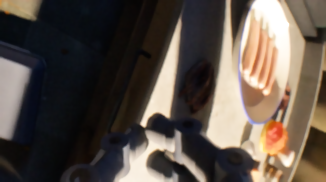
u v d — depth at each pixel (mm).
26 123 992
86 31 1229
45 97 1241
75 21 1218
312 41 346
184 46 334
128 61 841
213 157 63
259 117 334
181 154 82
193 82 342
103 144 106
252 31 329
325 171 199
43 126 1257
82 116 1267
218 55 343
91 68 1252
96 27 1233
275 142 333
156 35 475
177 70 336
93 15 1224
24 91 965
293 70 382
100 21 1232
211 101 350
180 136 85
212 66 336
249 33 342
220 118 357
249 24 341
